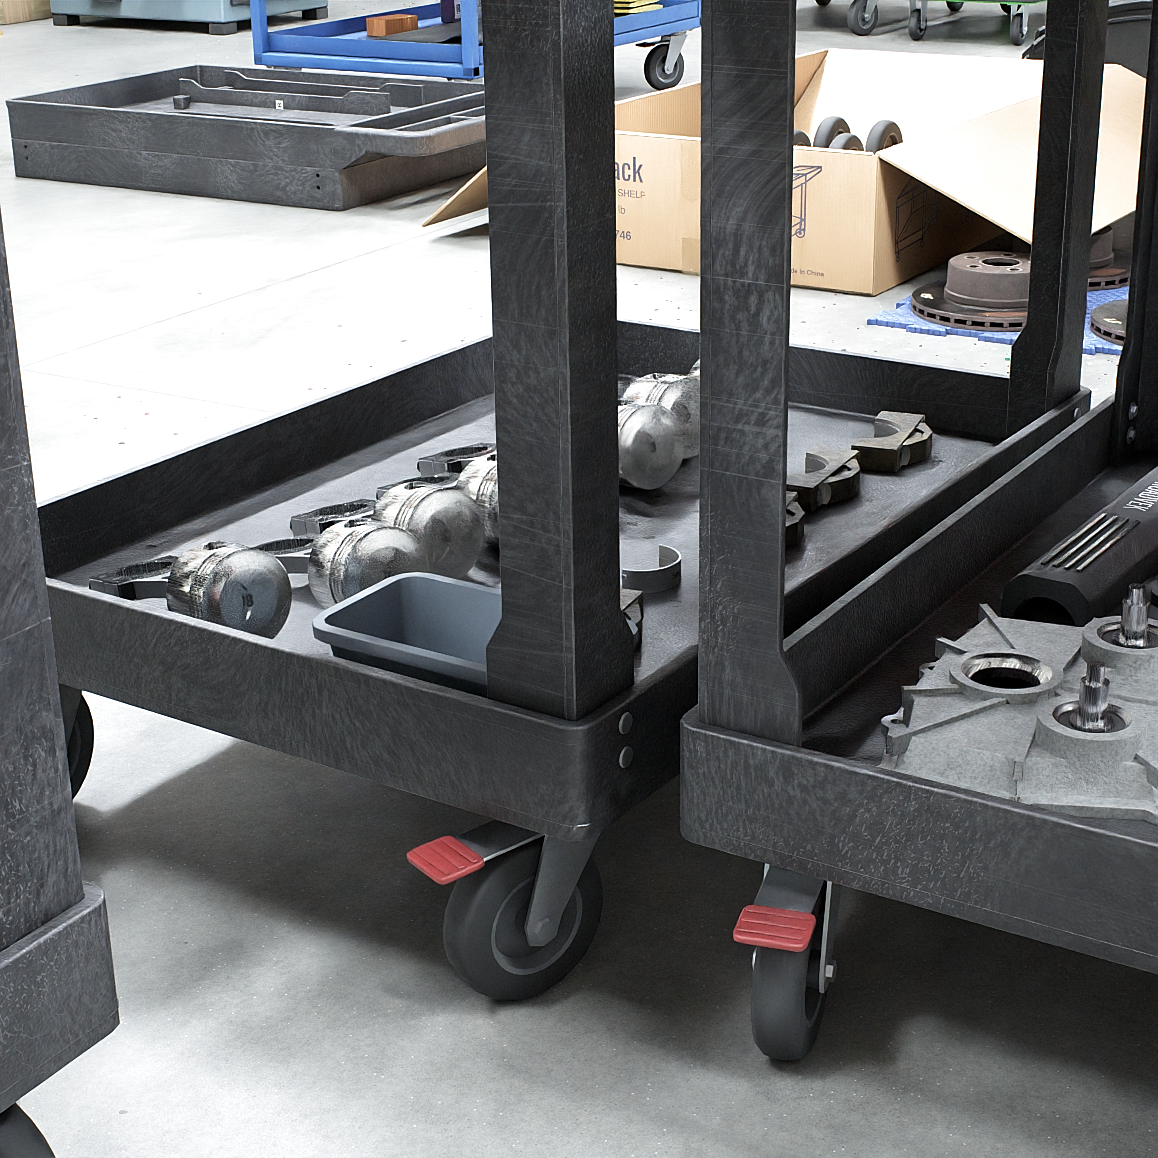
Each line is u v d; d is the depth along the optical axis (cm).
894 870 126.8
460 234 392.0
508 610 133.3
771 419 122.6
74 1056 112.8
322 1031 143.0
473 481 177.8
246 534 185.9
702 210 120.6
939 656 152.5
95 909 112.2
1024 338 202.8
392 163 426.4
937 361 302.2
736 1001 145.7
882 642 157.7
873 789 125.7
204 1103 135.5
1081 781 134.2
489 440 211.0
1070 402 197.7
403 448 209.0
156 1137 132.2
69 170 448.9
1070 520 185.7
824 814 128.3
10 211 420.8
